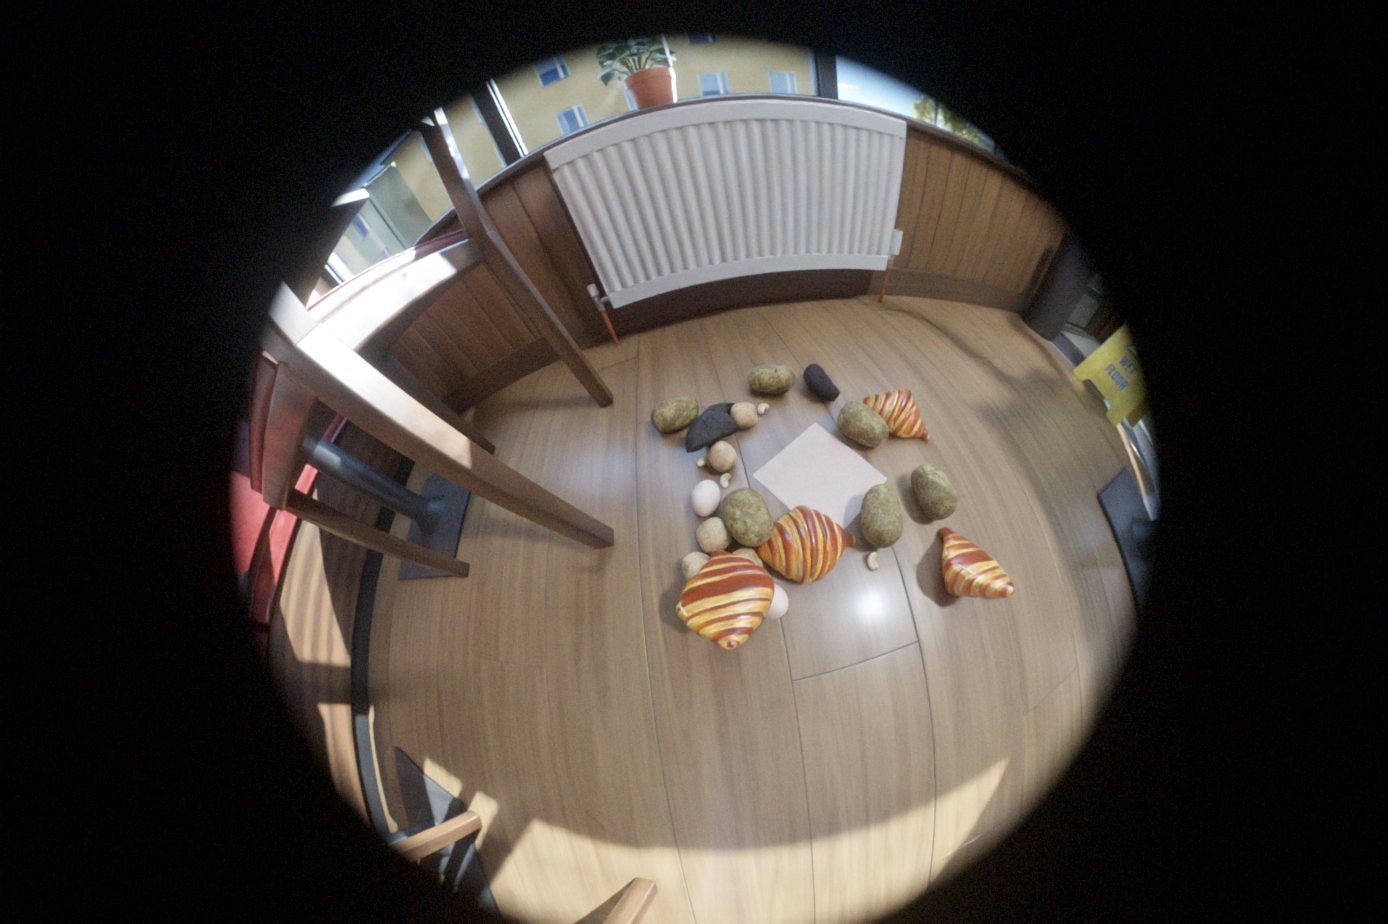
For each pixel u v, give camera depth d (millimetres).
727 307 687
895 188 253
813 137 193
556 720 284
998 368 393
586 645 335
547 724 281
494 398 780
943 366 430
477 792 209
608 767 242
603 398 542
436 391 704
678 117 173
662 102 168
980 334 463
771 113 158
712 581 266
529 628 362
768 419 451
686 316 705
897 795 144
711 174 291
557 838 171
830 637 279
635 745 256
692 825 184
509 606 388
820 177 278
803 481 381
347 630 340
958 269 453
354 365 72
